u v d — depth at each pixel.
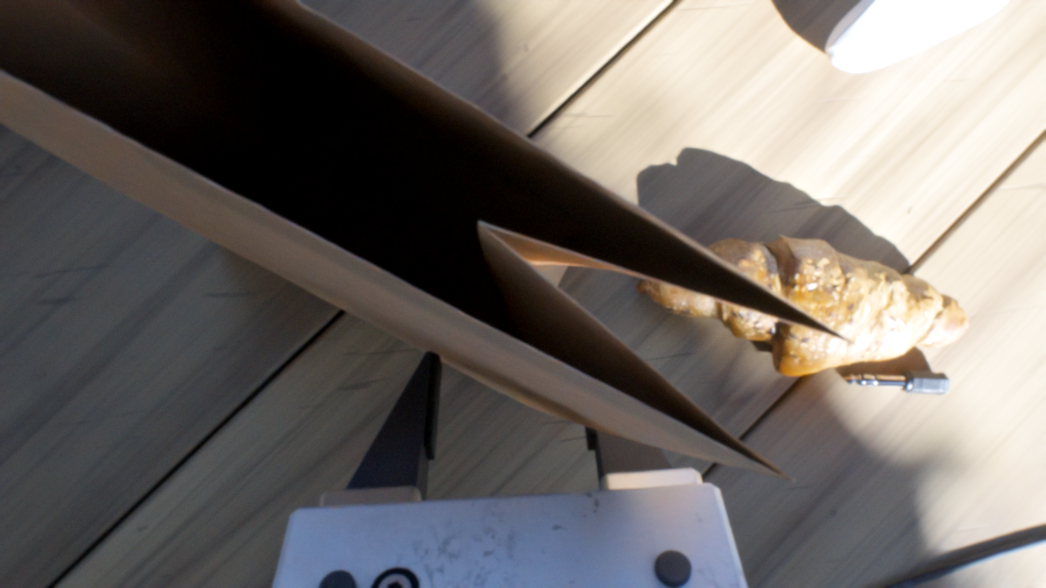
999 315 0.376
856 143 0.365
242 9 0.212
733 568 0.117
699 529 0.123
